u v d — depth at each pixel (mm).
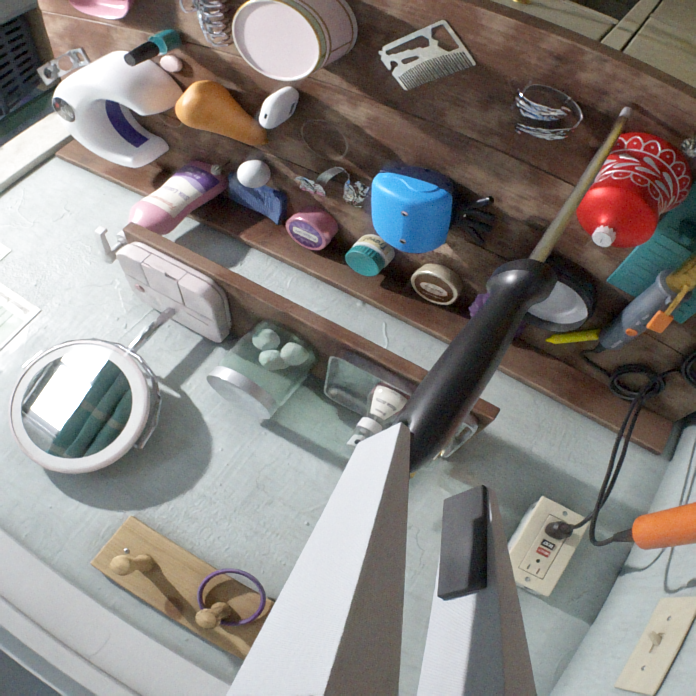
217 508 615
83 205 802
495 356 240
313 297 760
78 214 793
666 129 384
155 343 704
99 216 794
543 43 376
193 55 571
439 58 438
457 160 539
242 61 549
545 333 708
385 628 80
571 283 550
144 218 704
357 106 538
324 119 577
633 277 540
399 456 115
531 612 591
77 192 815
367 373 569
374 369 571
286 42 434
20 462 609
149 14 534
